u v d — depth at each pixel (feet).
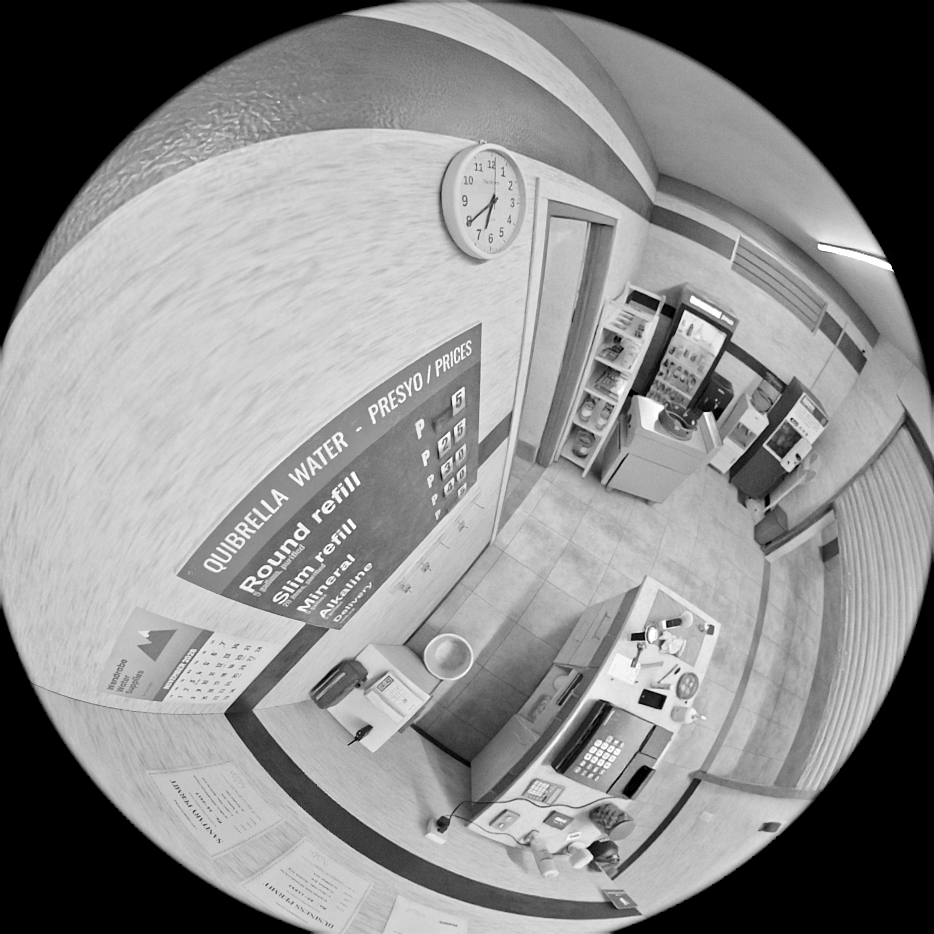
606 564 6.539
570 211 1.744
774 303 3.518
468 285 1.492
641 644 2.880
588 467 7.646
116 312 0.234
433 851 0.938
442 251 1.172
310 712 2.491
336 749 2.093
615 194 2.201
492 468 3.825
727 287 4.617
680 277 5.673
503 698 4.849
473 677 5.172
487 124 0.647
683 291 5.418
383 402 1.457
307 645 2.092
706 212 3.283
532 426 7.336
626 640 2.970
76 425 0.227
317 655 2.357
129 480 0.491
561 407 6.409
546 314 4.786
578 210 1.826
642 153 1.932
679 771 2.693
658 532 6.928
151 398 0.488
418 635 5.753
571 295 4.155
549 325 4.930
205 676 1.039
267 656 1.615
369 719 2.768
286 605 1.548
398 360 1.428
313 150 0.381
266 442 1.013
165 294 0.364
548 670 5.159
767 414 5.831
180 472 0.695
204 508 0.848
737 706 3.279
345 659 3.081
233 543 1.014
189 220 0.270
